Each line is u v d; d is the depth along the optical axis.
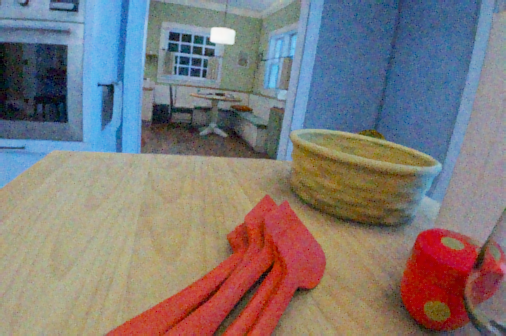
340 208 0.345
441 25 1.773
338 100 2.278
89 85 1.155
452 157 1.707
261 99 5.498
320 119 2.286
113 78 1.621
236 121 5.561
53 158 0.410
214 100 4.978
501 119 0.198
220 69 5.947
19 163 1.163
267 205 0.265
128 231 0.255
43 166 0.372
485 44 1.448
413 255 0.185
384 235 0.318
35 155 1.178
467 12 1.562
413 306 0.176
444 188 1.760
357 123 2.412
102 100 1.395
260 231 0.233
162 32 5.331
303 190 0.386
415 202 0.339
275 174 0.495
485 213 0.210
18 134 1.116
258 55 5.958
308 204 0.381
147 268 0.209
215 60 5.801
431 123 1.901
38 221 0.239
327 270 0.240
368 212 0.331
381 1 2.086
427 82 1.929
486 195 0.210
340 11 2.019
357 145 0.517
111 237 0.240
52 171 0.360
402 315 0.190
